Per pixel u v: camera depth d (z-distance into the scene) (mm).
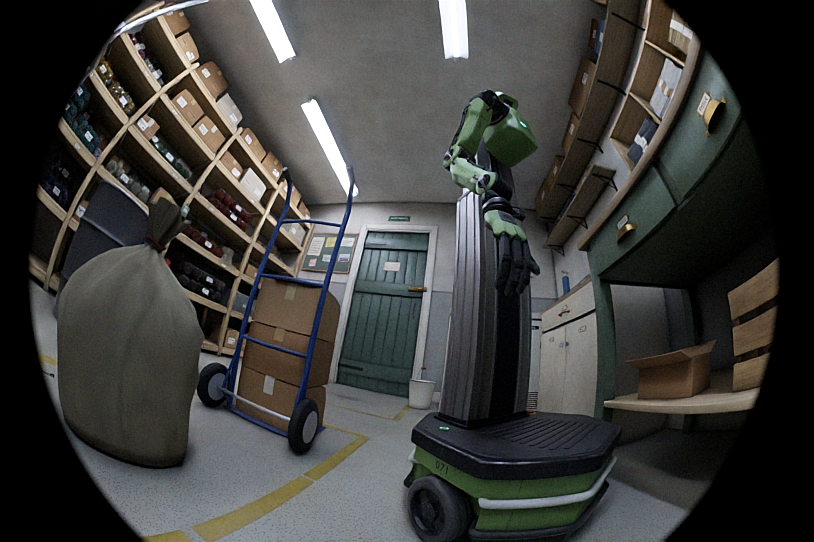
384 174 2709
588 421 369
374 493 410
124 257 227
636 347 659
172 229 353
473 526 202
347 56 1325
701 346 240
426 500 295
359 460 608
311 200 3370
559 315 1210
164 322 264
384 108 1837
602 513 164
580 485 176
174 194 1340
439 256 2737
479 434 383
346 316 2612
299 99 1730
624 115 687
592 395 708
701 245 275
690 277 429
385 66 1417
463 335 559
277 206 2780
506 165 822
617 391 612
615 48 514
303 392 705
